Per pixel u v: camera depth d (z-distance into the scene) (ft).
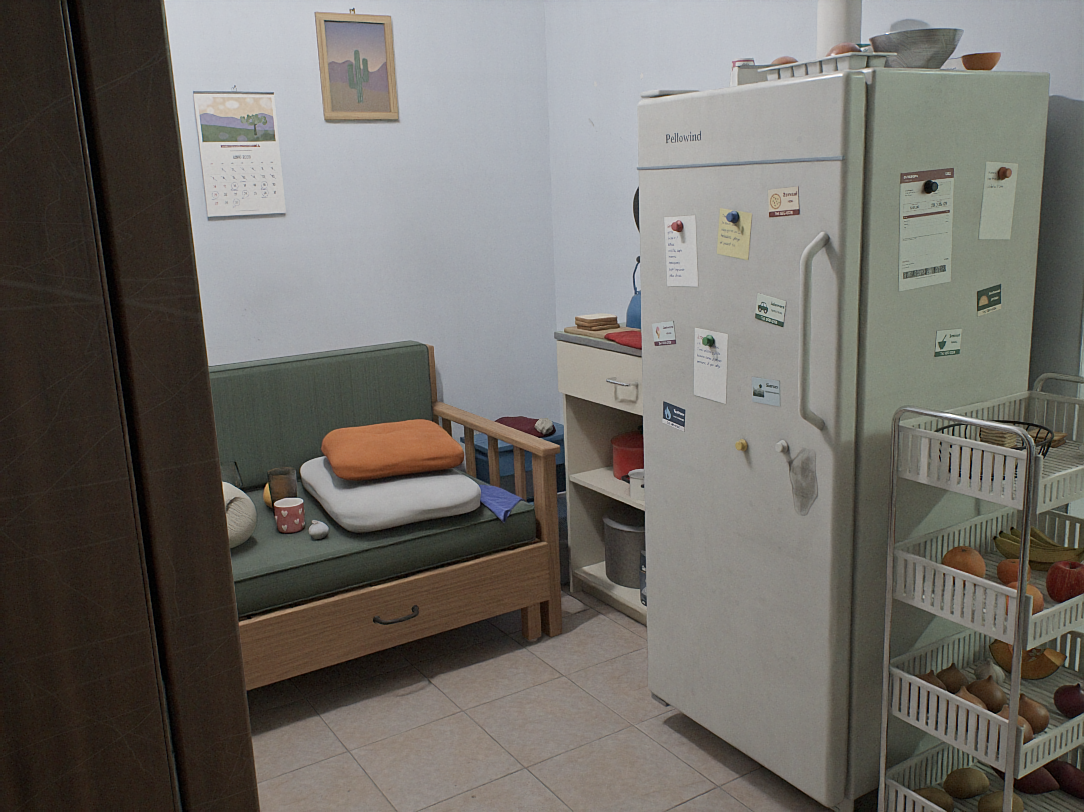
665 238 6.934
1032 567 6.287
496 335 11.865
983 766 6.890
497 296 11.783
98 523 0.737
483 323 11.743
